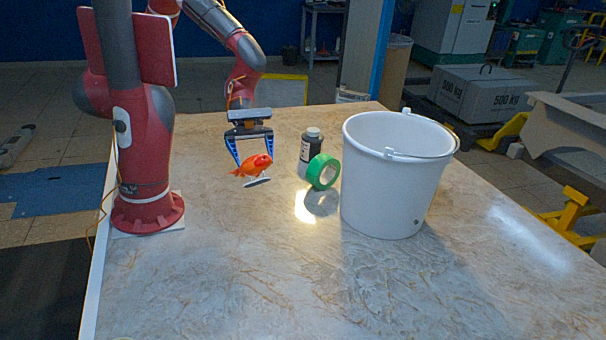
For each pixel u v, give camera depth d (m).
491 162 3.394
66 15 4.832
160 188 1.029
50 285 1.940
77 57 5.117
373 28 2.678
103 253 0.974
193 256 0.979
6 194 2.543
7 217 2.384
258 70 1.090
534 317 0.869
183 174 1.317
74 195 2.585
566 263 1.032
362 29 2.712
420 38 6.086
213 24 1.079
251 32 5.618
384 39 2.786
